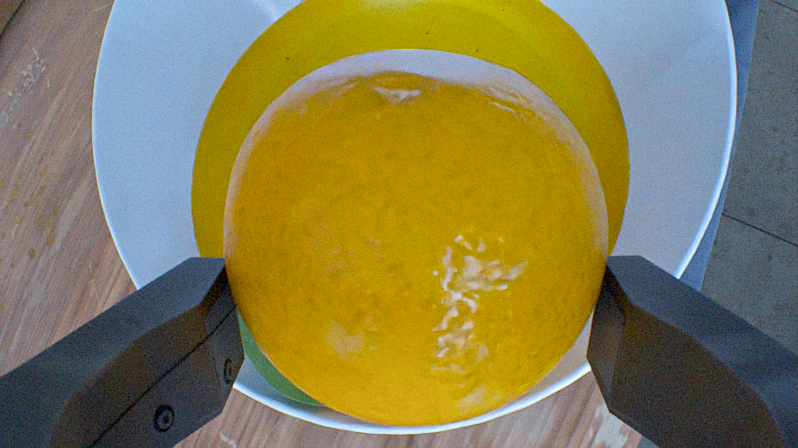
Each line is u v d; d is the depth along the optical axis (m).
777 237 0.998
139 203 0.176
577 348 0.148
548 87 0.185
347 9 0.207
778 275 0.976
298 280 0.090
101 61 0.171
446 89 0.094
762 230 1.007
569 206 0.093
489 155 0.088
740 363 0.079
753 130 1.068
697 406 0.087
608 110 0.180
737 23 0.229
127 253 0.164
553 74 0.186
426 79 0.097
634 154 0.172
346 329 0.089
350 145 0.089
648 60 0.166
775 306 0.960
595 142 0.178
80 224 0.293
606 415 0.195
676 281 0.105
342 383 0.096
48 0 0.358
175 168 0.191
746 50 0.227
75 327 0.236
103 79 0.172
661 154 0.160
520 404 0.141
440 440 0.201
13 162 0.316
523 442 0.196
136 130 0.181
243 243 0.098
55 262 0.288
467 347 0.089
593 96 0.182
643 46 0.167
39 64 0.338
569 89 0.184
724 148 0.136
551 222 0.091
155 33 0.183
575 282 0.096
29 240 0.296
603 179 0.174
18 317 0.282
